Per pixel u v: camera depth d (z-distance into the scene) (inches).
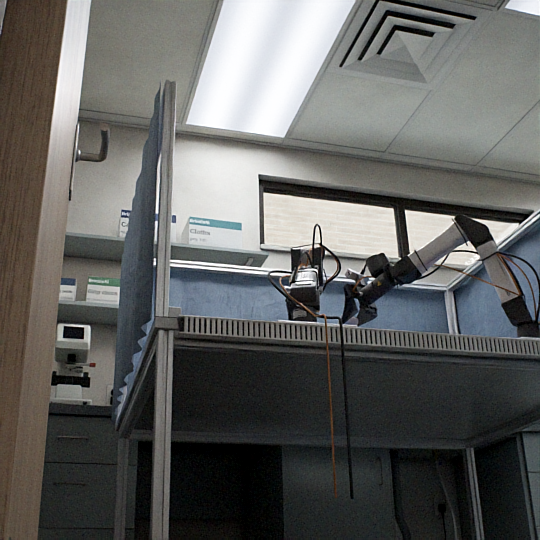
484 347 71.33
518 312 79.85
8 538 14.76
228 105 151.05
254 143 164.42
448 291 127.59
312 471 113.35
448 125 159.87
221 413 95.39
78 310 131.04
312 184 166.24
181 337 64.74
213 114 153.76
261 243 157.33
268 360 74.39
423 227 344.17
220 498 129.95
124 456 101.52
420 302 127.50
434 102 152.20
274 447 116.87
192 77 142.98
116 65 139.32
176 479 129.20
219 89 146.18
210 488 130.18
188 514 127.33
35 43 18.64
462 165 174.73
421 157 171.52
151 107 151.72
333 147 166.64
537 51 137.95
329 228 329.47
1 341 15.41
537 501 121.73
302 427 104.52
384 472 116.48
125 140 155.64
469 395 89.98
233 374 78.78
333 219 332.02
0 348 15.34
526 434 126.33
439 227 346.79
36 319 19.43
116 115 153.57
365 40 133.90
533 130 162.09
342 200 169.29
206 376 79.27
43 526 99.73
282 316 118.84
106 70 140.57
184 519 127.98
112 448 106.54
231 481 131.70
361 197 169.48
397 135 162.78
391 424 104.25
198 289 117.15
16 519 17.47
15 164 17.13
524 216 180.98
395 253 333.85
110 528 102.09
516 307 80.40
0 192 16.75
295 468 112.81
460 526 140.97
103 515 102.47
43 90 18.15
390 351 70.57
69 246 137.46
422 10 126.46
